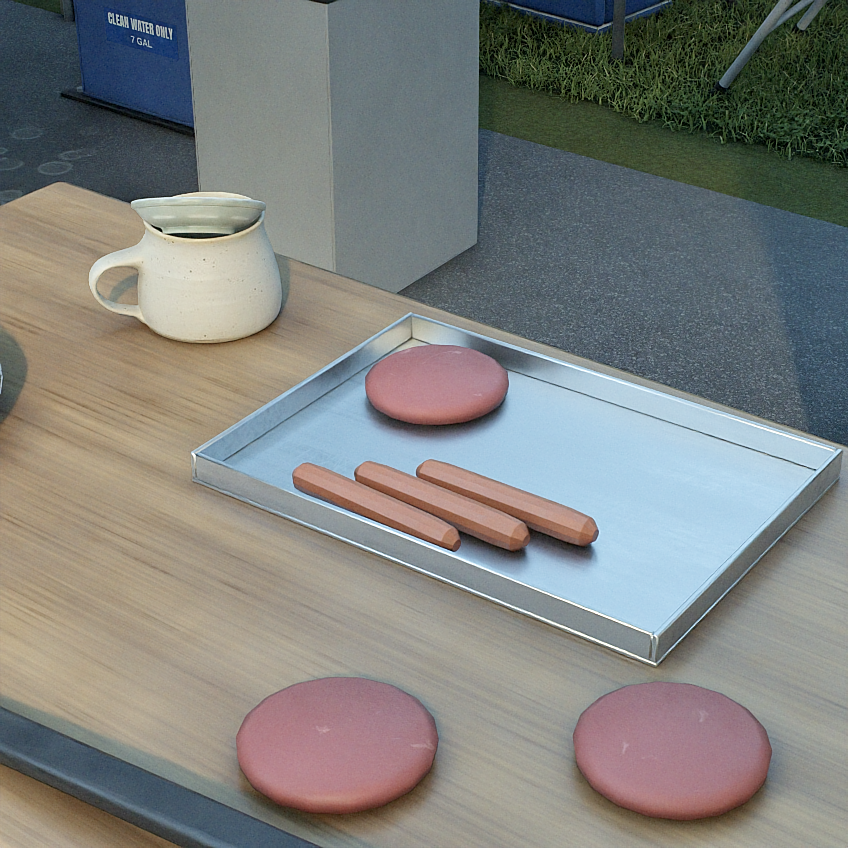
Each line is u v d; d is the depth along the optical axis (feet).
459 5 9.837
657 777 3.042
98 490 3.903
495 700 3.299
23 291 4.716
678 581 3.593
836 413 9.003
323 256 9.617
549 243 10.695
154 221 4.323
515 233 10.815
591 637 3.440
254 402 4.221
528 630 3.476
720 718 3.170
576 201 11.208
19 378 4.323
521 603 3.507
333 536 3.742
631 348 9.588
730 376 9.326
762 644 3.435
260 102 9.420
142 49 12.155
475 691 3.321
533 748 3.187
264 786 3.051
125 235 5.005
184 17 11.797
